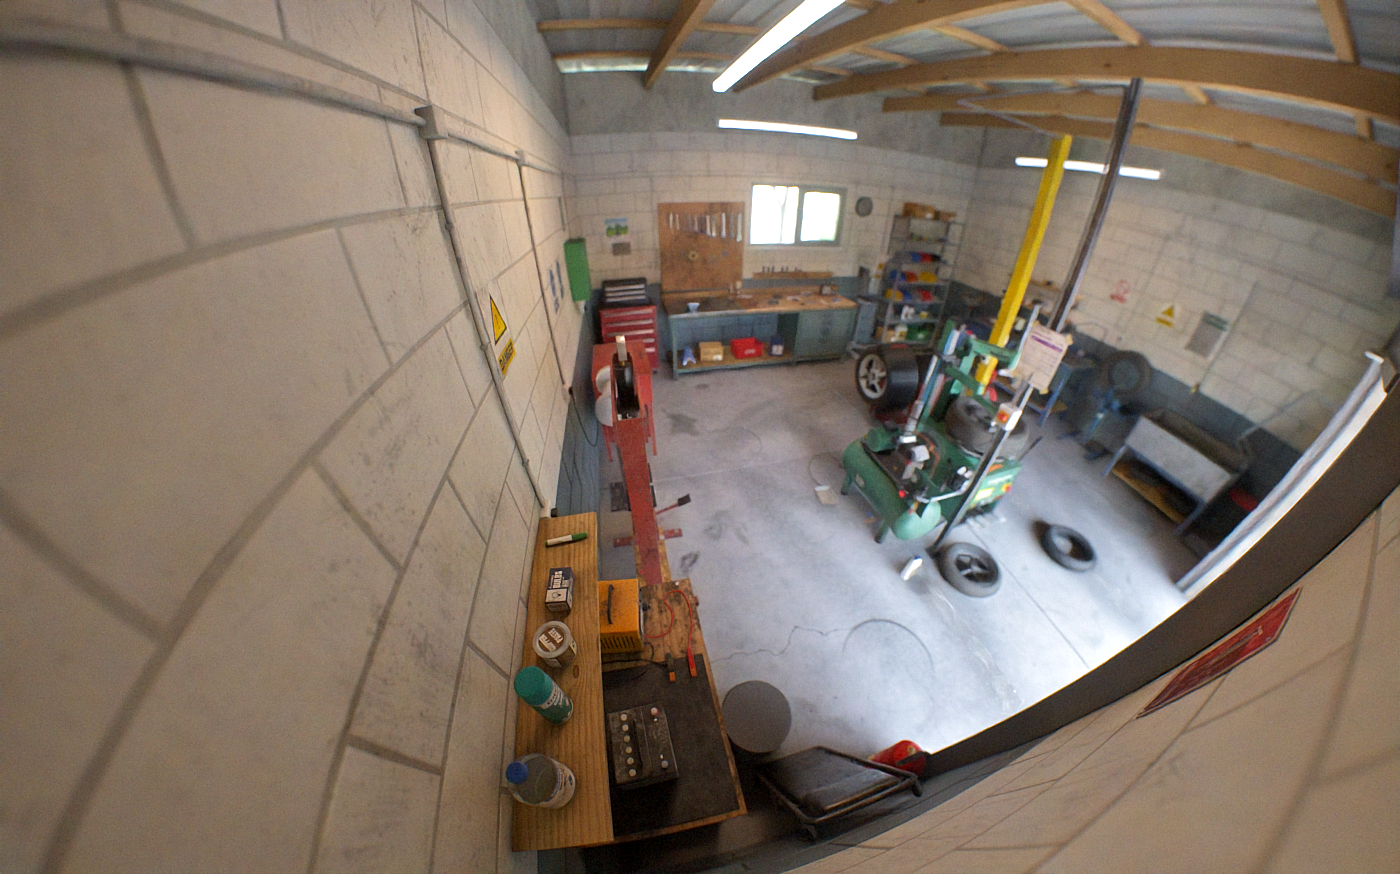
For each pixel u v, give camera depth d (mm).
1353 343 1051
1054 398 3552
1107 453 3315
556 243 2252
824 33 1821
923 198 4517
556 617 903
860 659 1907
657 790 935
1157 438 2420
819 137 3862
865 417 3979
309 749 232
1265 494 1793
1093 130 2252
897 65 2443
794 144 3873
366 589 376
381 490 441
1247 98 834
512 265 1219
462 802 427
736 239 4429
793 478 3196
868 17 1451
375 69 405
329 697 277
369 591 381
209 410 210
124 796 81
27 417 79
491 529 805
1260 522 1348
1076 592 2058
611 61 2900
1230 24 500
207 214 196
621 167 3702
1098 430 3453
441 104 647
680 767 991
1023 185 3763
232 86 190
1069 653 1732
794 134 3803
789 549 2581
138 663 121
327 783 236
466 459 728
